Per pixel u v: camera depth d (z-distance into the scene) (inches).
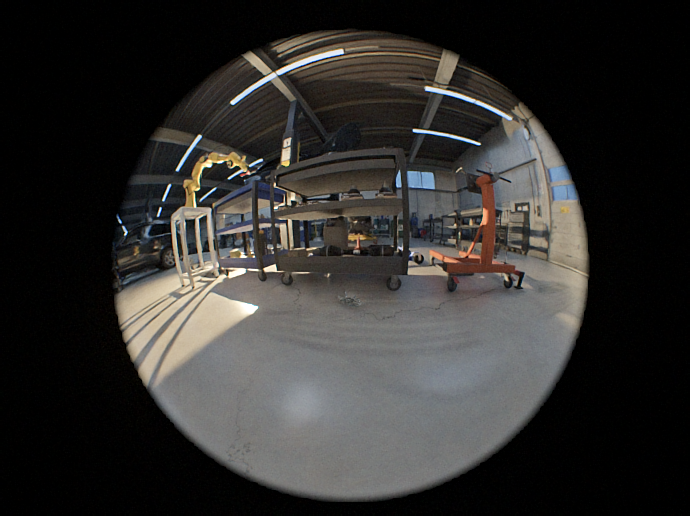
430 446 3.51
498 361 8.76
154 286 28.65
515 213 85.32
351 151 25.69
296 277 47.94
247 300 29.75
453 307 23.69
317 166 29.79
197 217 40.82
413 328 19.88
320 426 6.69
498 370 7.62
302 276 48.93
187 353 9.42
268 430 5.16
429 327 19.42
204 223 446.14
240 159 35.95
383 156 25.39
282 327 21.05
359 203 28.74
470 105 53.35
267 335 18.59
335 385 11.39
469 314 20.22
